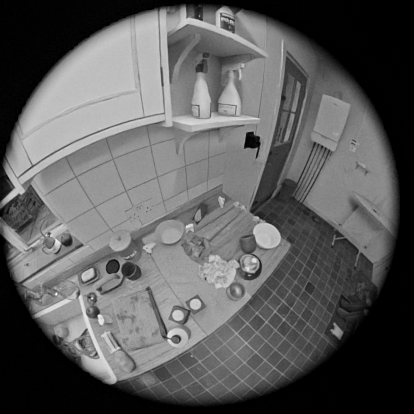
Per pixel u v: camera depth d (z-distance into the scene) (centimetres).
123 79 18.5
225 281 50.0
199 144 61.9
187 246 64.8
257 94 63.4
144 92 22.7
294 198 227.7
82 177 36.1
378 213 79.0
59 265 42.4
